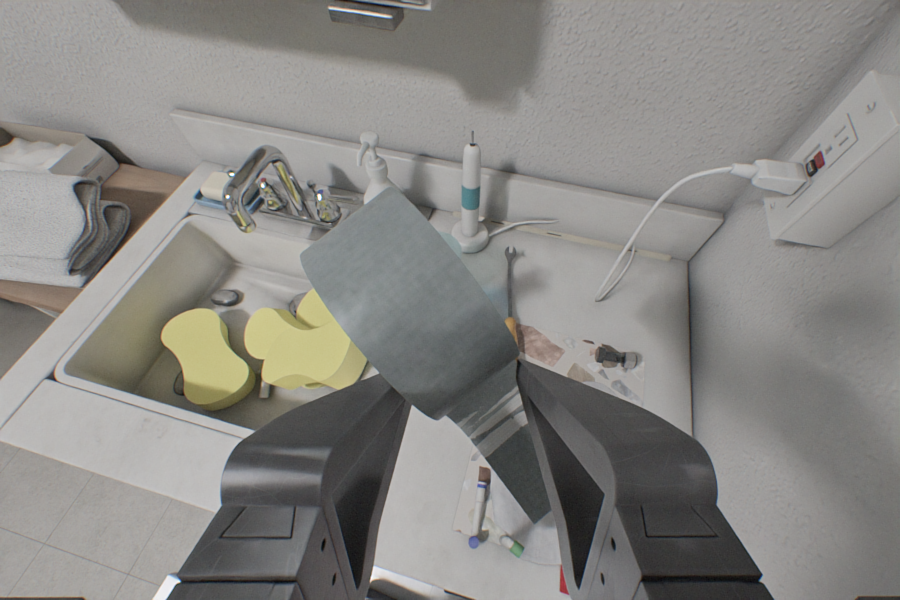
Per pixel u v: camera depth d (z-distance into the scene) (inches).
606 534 2.84
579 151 20.31
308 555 2.46
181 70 22.64
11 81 27.44
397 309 3.96
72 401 19.20
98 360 21.86
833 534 10.66
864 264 11.74
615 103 17.72
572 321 21.83
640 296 22.73
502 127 20.29
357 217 4.53
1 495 47.29
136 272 23.20
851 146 10.93
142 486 17.32
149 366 25.15
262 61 20.71
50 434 18.39
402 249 4.04
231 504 2.69
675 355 20.84
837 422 11.36
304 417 3.34
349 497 3.99
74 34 22.46
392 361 4.02
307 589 2.44
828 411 11.75
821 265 13.42
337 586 3.02
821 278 13.28
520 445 6.40
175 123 25.60
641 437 2.92
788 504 12.38
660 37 15.12
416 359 4.09
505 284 23.05
